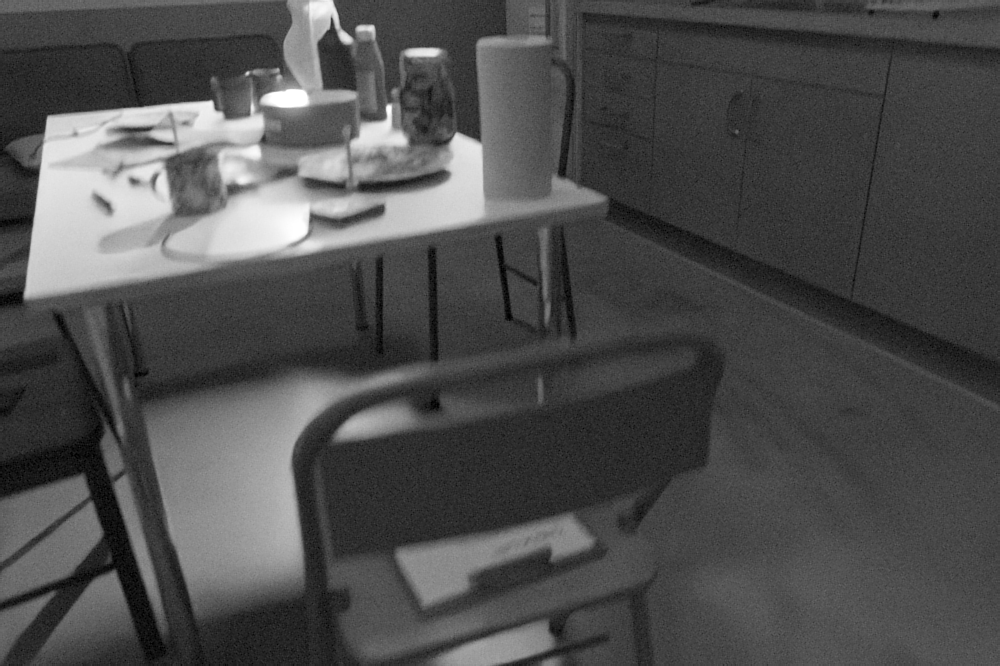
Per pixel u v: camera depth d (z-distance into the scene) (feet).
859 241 7.470
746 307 8.867
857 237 7.479
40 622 4.841
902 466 6.091
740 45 8.294
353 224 3.853
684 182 9.590
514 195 4.153
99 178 4.803
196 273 3.352
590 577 2.934
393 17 12.568
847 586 4.960
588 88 11.023
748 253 8.853
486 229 3.882
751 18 7.901
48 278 3.278
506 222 3.916
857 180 7.342
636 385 2.315
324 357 7.986
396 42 12.730
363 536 2.218
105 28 10.938
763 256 8.652
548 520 2.367
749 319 8.578
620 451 2.385
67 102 10.218
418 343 8.228
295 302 9.291
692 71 9.042
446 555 3.037
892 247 7.158
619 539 3.120
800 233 8.104
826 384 7.262
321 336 8.434
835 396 7.064
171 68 10.647
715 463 6.182
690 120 9.252
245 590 5.048
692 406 2.457
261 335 8.490
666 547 5.323
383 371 7.686
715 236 9.292
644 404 2.358
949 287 6.736
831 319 8.264
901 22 6.468
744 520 5.557
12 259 6.325
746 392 7.164
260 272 3.470
